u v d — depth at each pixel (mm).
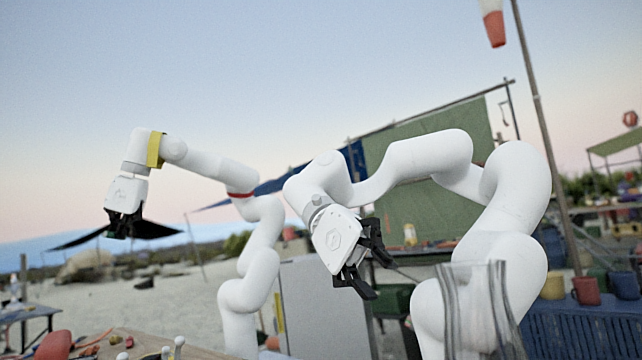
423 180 2965
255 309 989
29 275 37898
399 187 3284
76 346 1106
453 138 695
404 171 713
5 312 2307
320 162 730
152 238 20549
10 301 2579
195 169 1131
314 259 1786
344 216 610
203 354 853
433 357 553
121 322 5616
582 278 1930
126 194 956
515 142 633
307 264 1781
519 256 496
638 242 5988
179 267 21302
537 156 608
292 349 1751
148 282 10593
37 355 319
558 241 4833
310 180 720
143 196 975
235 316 1042
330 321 1730
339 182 738
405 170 711
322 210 651
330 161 721
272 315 4530
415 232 2911
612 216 6399
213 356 826
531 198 593
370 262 3216
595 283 1835
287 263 1801
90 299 9975
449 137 698
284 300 1784
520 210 593
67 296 12183
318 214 649
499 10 2392
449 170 723
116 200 958
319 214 669
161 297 8049
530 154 610
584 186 15425
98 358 959
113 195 963
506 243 506
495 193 640
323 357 1718
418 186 3148
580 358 1793
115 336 1099
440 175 759
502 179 628
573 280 1885
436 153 696
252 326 1048
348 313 1717
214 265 17982
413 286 2756
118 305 7756
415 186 3169
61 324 6329
